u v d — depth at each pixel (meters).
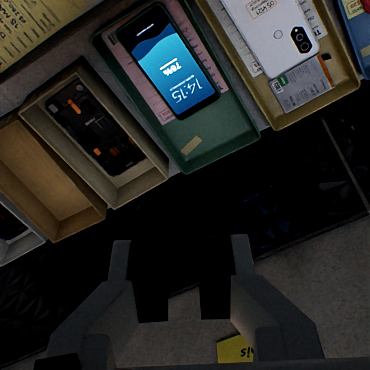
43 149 0.629
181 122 0.662
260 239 0.527
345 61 0.603
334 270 0.454
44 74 0.621
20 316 0.681
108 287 0.120
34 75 0.622
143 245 0.132
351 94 0.628
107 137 0.671
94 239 0.721
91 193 0.696
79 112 0.644
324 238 0.488
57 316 0.633
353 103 0.611
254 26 0.575
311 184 0.547
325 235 0.490
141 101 0.636
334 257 0.465
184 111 0.640
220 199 0.620
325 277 0.454
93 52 0.605
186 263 0.568
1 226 0.766
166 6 0.568
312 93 0.635
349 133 0.573
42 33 0.584
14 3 0.562
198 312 0.510
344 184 0.518
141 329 0.539
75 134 0.662
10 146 0.682
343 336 0.402
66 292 0.661
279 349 0.102
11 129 0.666
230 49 0.591
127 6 0.571
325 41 0.597
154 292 0.125
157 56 0.595
